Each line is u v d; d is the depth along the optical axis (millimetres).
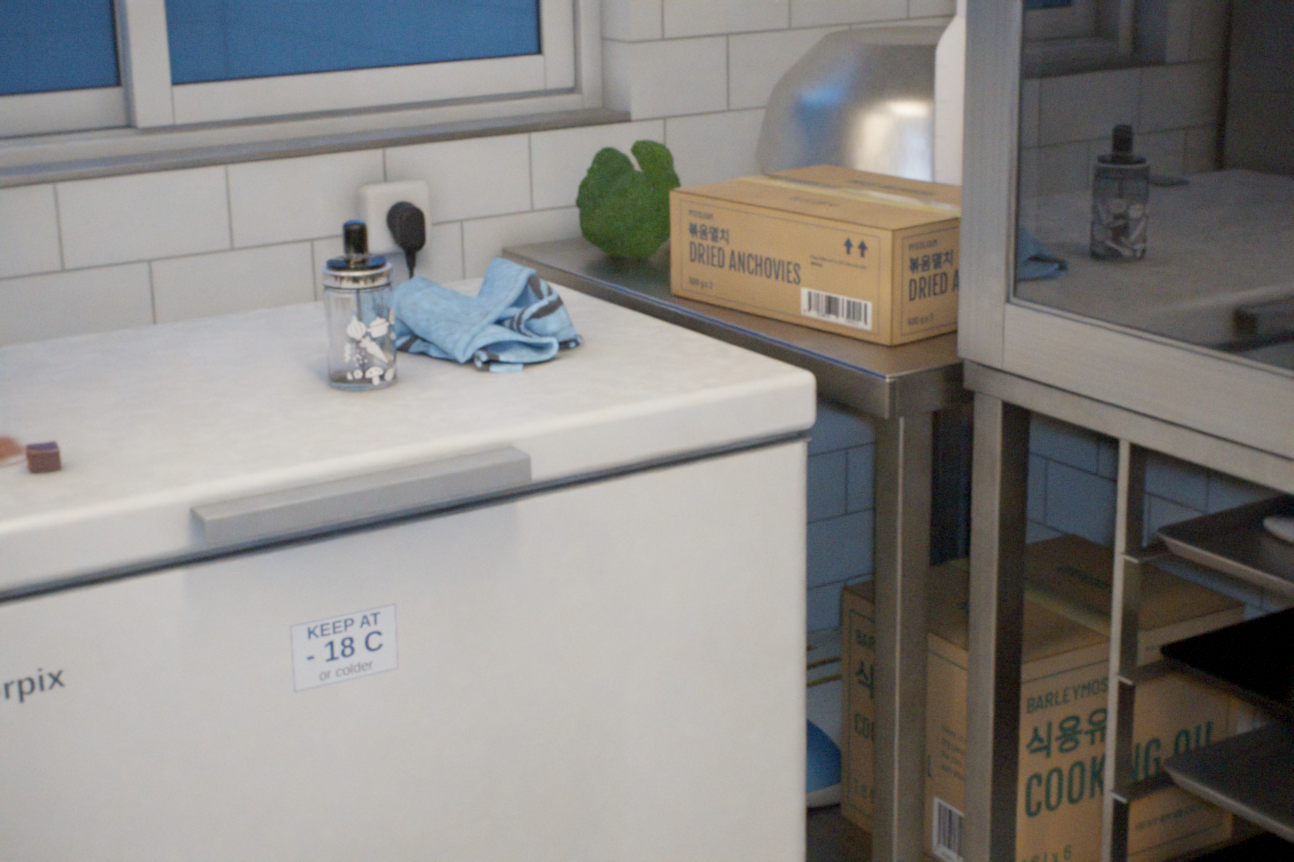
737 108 2823
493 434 1887
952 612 2460
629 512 1986
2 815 1722
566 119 2688
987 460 2070
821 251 2198
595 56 2770
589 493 1957
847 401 2106
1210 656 2030
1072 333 1910
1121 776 2039
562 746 2006
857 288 2169
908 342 2168
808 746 2624
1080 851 2427
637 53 2721
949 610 2466
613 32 2742
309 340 2222
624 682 2028
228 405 1983
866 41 2589
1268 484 1755
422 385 2040
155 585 1747
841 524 3086
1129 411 1880
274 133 2558
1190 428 1822
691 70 2771
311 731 1857
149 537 1730
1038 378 1958
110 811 1772
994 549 2084
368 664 1872
